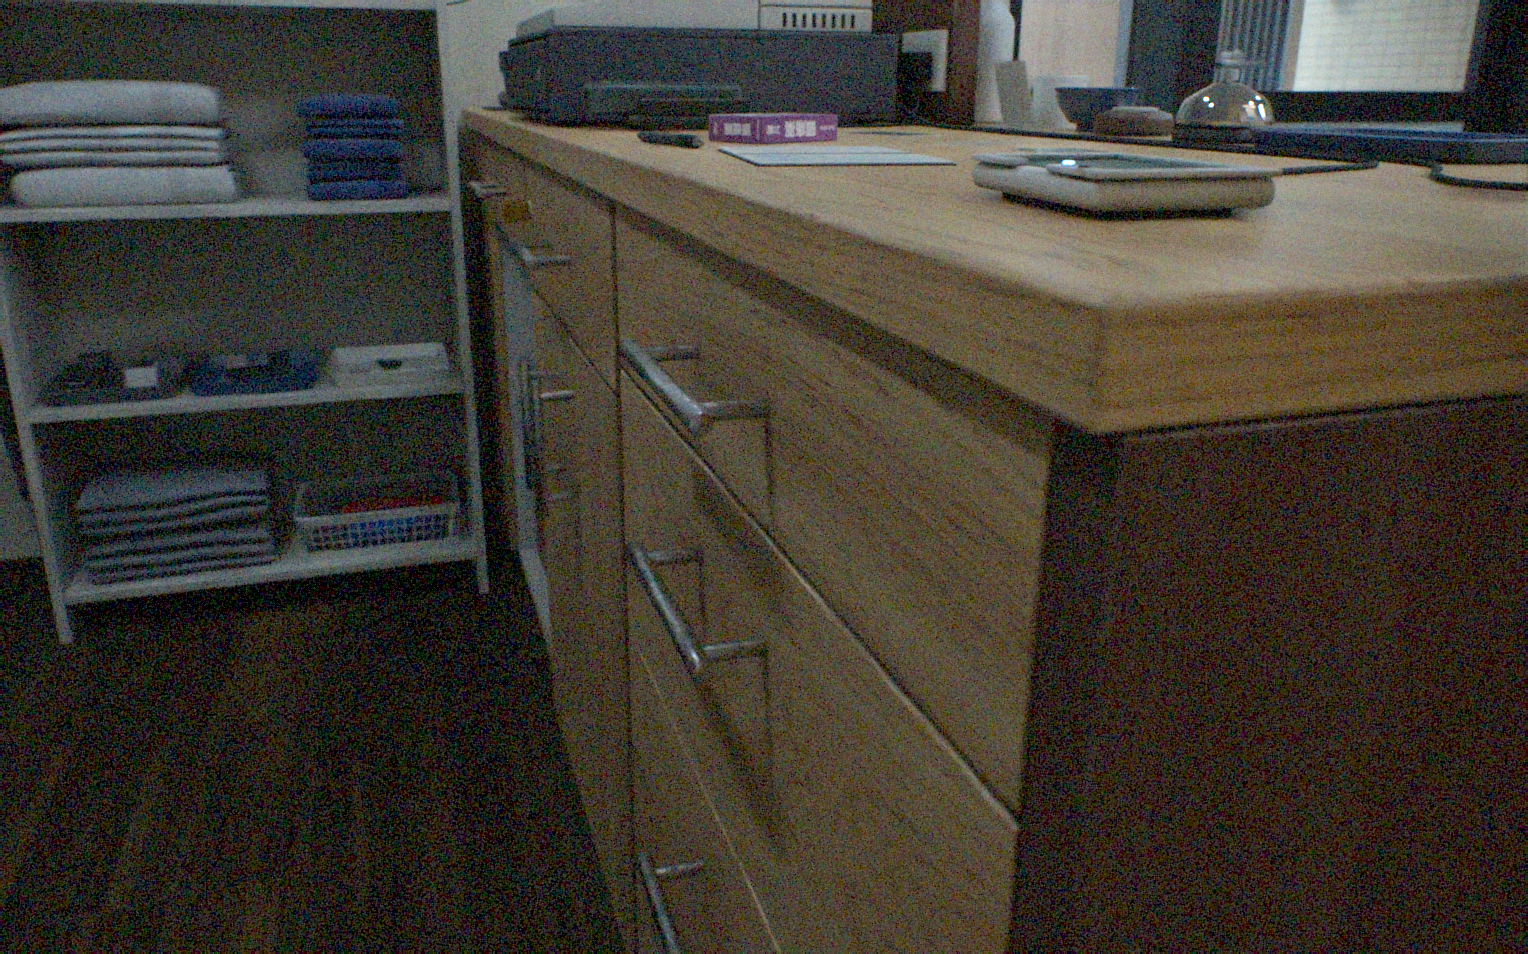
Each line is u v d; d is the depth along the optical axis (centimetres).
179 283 215.7
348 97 195.8
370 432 234.5
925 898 42.3
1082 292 27.9
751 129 94.7
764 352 55.2
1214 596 30.6
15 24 196.3
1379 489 31.3
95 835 150.8
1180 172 42.1
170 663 195.4
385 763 167.1
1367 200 50.3
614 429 96.6
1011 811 36.1
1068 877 32.5
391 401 234.0
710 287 63.5
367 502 229.6
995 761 36.1
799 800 56.1
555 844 149.6
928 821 41.5
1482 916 38.4
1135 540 29.2
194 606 216.7
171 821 153.7
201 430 224.5
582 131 117.4
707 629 71.2
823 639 50.7
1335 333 29.3
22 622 209.9
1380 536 31.8
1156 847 32.7
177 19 203.3
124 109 183.8
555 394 116.4
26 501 216.7
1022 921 35.3
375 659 197.2
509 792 160.5
